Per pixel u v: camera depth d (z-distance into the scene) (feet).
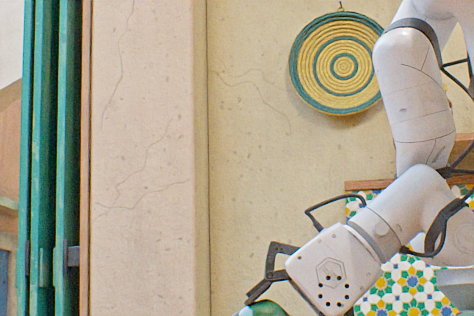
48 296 10.212
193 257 9.840
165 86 10.224
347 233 5.191
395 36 5.342
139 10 10.436
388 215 5.197
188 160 10.030
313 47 10.537
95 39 10.436
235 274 10.224
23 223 10.130
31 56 10.545
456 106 10.270
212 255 10.297
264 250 10.235
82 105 10.305
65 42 10.483
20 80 25.003
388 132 10.311
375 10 10.600
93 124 10.249
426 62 5.329
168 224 9.922
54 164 10.612
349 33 10.531
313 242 5.164
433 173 5.286
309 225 10.225
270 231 10.267
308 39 10.510
